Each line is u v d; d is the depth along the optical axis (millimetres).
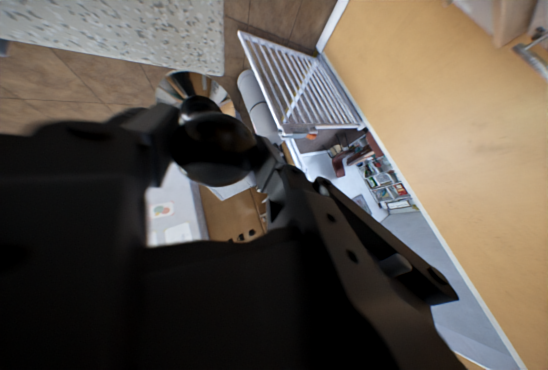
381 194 3629
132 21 90
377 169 3405
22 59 570
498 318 528
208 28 106
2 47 96
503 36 345
